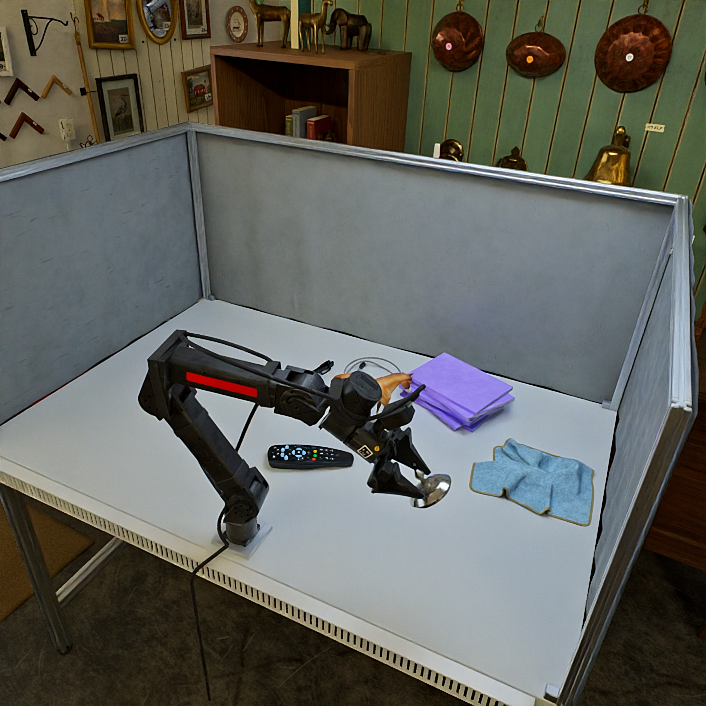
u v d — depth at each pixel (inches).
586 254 58.49
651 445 34.41
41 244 57.11
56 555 84.55
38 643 73.64
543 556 46.99
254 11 74.01
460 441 58.53
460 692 38.87
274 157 68.55
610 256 57.53
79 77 133.83
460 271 65.06
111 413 60.15
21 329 57.58
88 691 68.96
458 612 42.49
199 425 41.57
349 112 69.43
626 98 69.48
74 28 129.61
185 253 76.67
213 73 75.77
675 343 29.95
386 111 76.60
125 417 59.69
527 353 66.04
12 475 52.43
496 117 77.19
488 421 61.41
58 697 68.26
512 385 67.18
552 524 49.86
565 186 55.56
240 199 73.27
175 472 53.36
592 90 70.85
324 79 85.42
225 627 76.41
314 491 52.03
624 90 68.69
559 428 60.88
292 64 86.73
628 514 29.26
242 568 45.10
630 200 54.62
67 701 67.93
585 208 56.65
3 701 67.66
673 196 52.16
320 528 48.53
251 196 72.23
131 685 69.73
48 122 130.29
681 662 74.76
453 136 80.88
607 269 58.19
